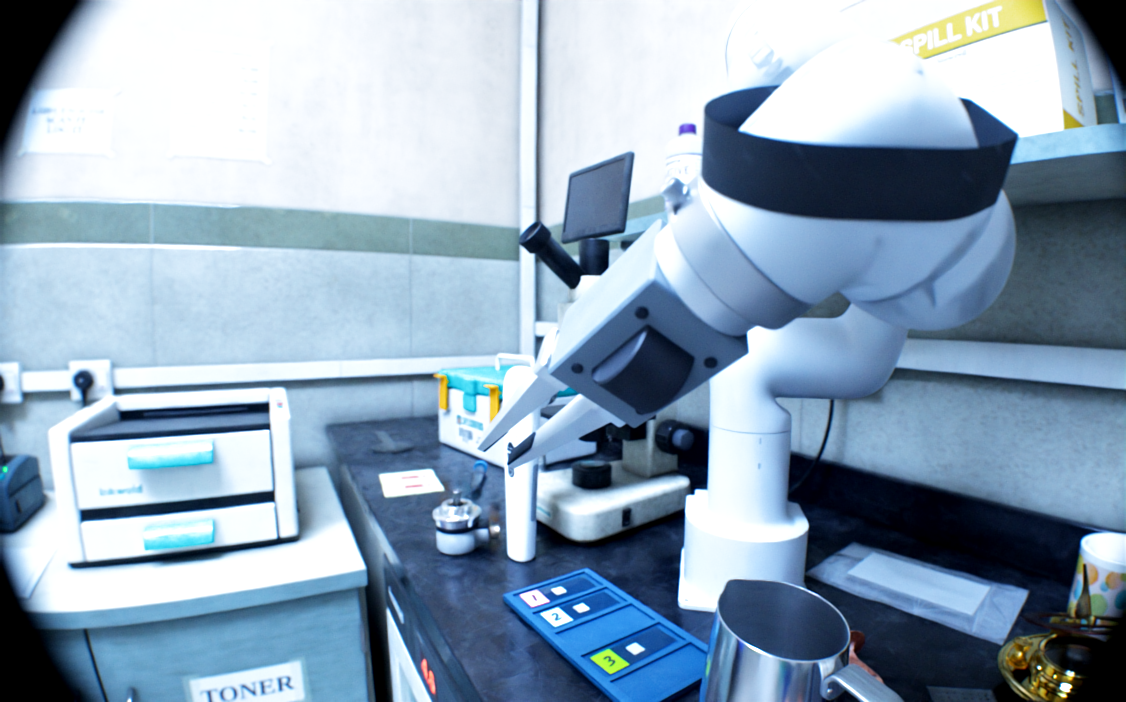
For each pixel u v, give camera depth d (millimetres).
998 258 182
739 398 499
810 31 229
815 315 798
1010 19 407
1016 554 543
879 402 713
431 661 534
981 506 580
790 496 821
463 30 1431
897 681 379
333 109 1279
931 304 194
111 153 1037
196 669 679
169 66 1080
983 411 595
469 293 1494
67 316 1016
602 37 1271
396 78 1351
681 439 722
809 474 753
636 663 413
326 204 1291
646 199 1140
